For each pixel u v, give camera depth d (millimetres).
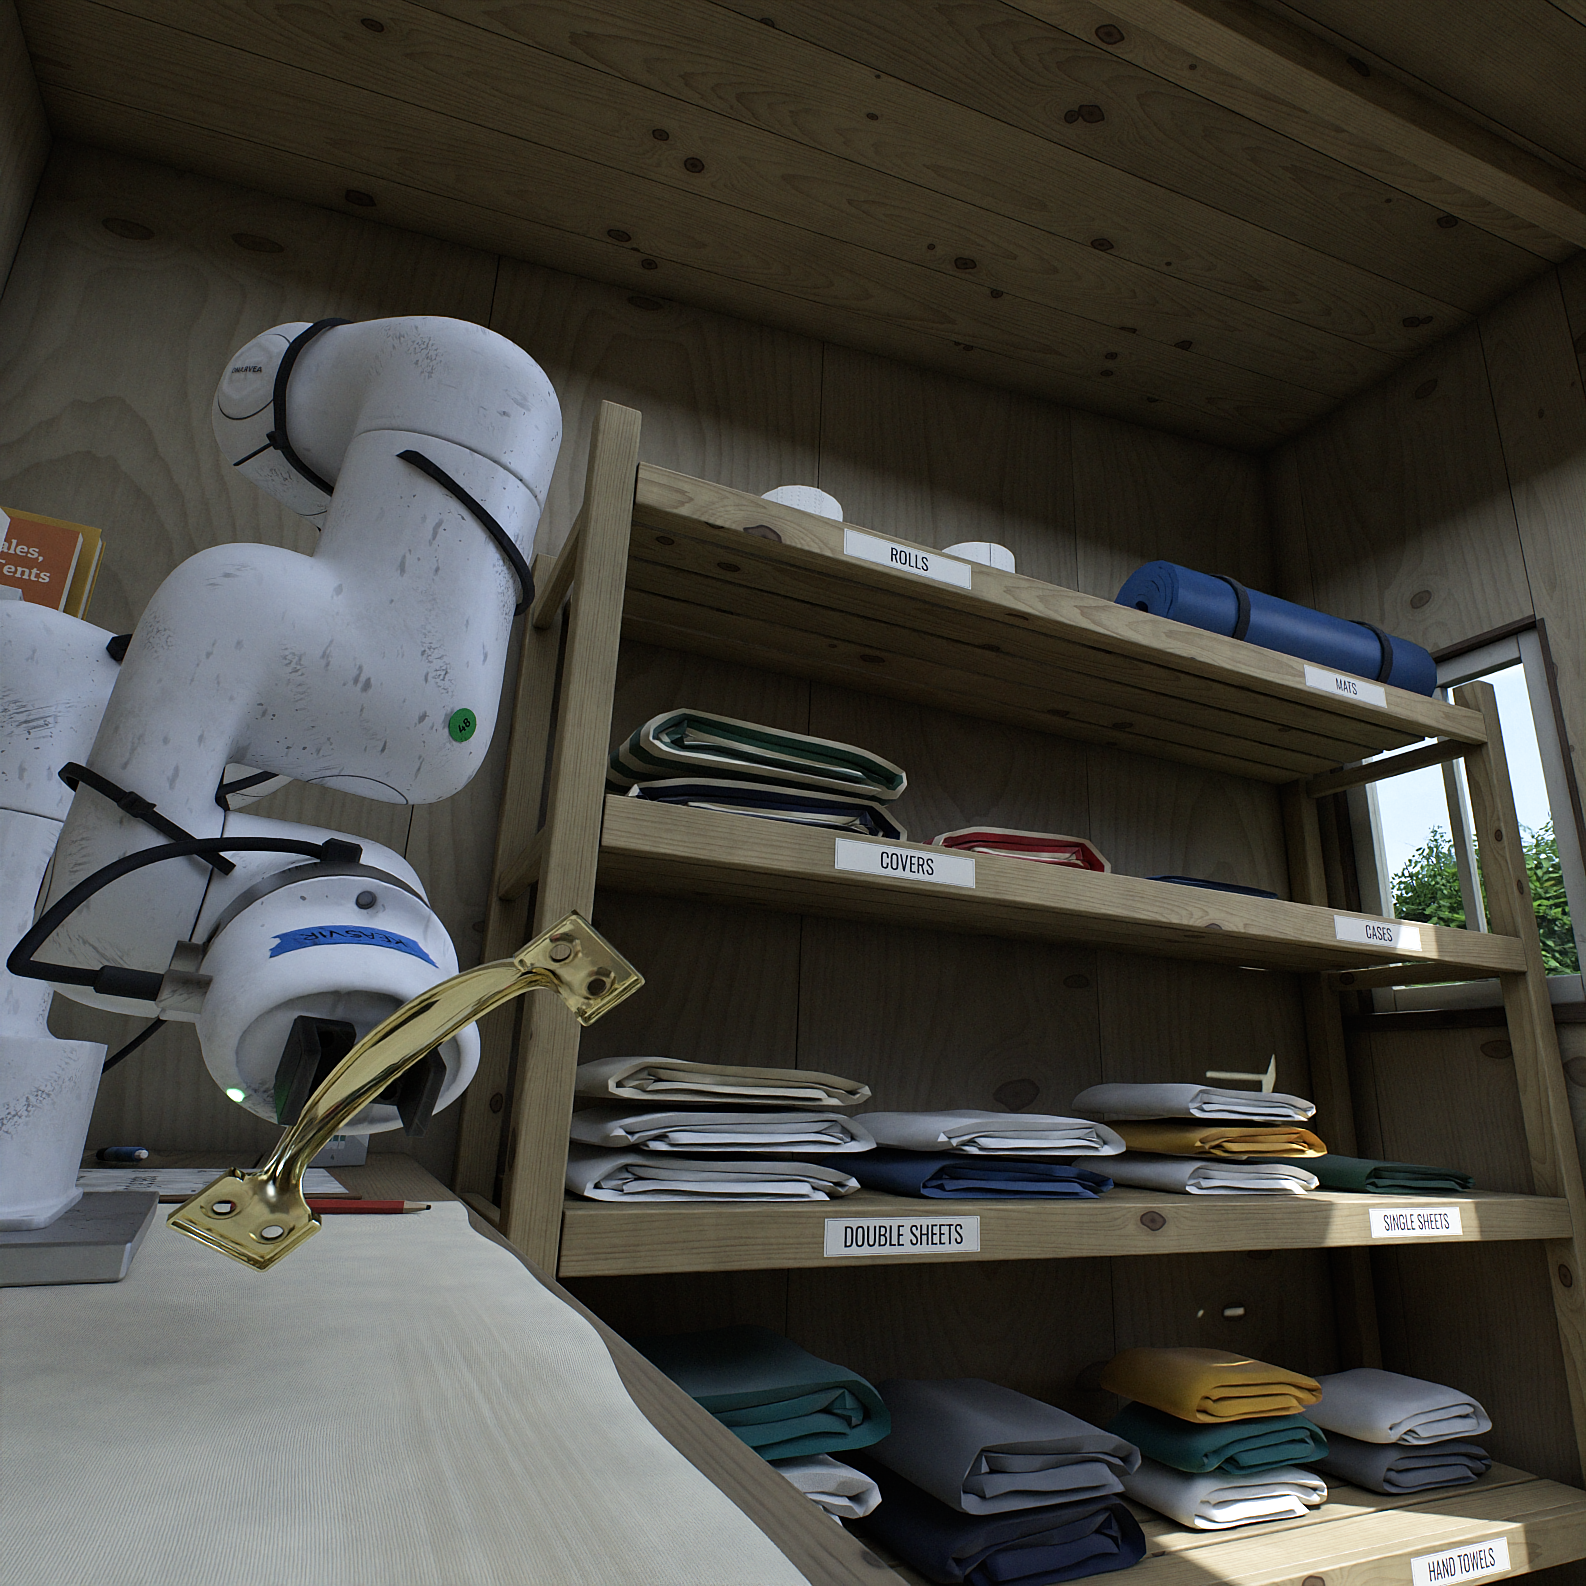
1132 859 1711
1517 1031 1465
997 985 1527
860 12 1161
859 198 1419
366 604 362
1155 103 1305
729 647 1409
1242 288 1652
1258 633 1442
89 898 311
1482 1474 1347
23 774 452
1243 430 2059
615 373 1505
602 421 1019
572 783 910
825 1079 1013
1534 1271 1452
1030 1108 1497
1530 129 1387
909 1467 1040
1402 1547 1108
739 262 1519
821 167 1364
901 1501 1079
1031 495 1828
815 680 1511
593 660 949
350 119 1245
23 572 974
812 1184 988
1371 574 1878
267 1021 265
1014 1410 1142
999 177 1401
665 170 1350
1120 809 1728
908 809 1537
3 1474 199
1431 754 1669
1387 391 1909
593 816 911
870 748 1535
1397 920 1364
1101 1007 1603
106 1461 207
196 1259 434
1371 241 1570
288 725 350
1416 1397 1343
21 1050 422
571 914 238
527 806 1235
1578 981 1478
